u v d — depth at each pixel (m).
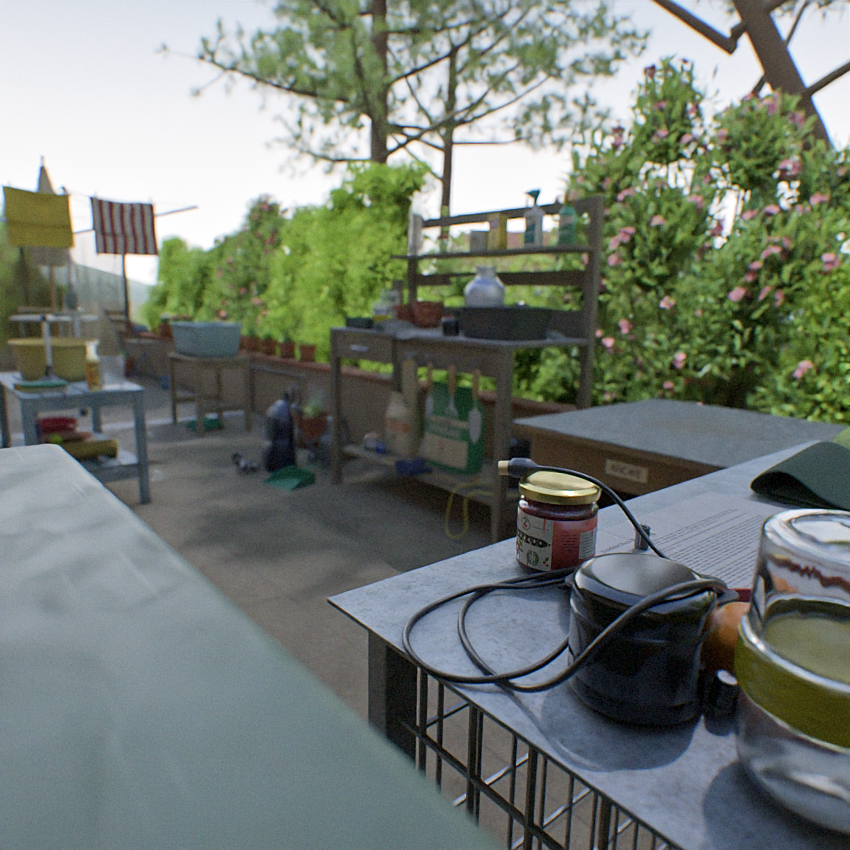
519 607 0.473
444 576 0.523
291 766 0.143
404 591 0.496
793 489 0.753
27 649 0.188
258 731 0.155
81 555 0.255
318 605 2.115
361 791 0.136
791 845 0.270
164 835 0.125
